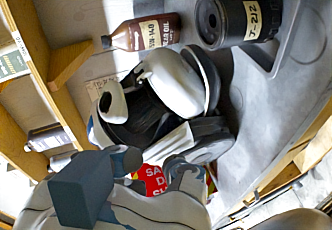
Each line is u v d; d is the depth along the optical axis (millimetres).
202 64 354
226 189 584
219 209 687
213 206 746
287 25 201
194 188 123
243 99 388
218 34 223
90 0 569
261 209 2045
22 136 821
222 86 455
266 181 587
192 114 371
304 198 1362
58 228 65
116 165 154
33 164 855
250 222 2361
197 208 93
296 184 1234
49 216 72
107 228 67
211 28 251
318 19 183
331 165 1069
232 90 419
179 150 386
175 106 347
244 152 435
